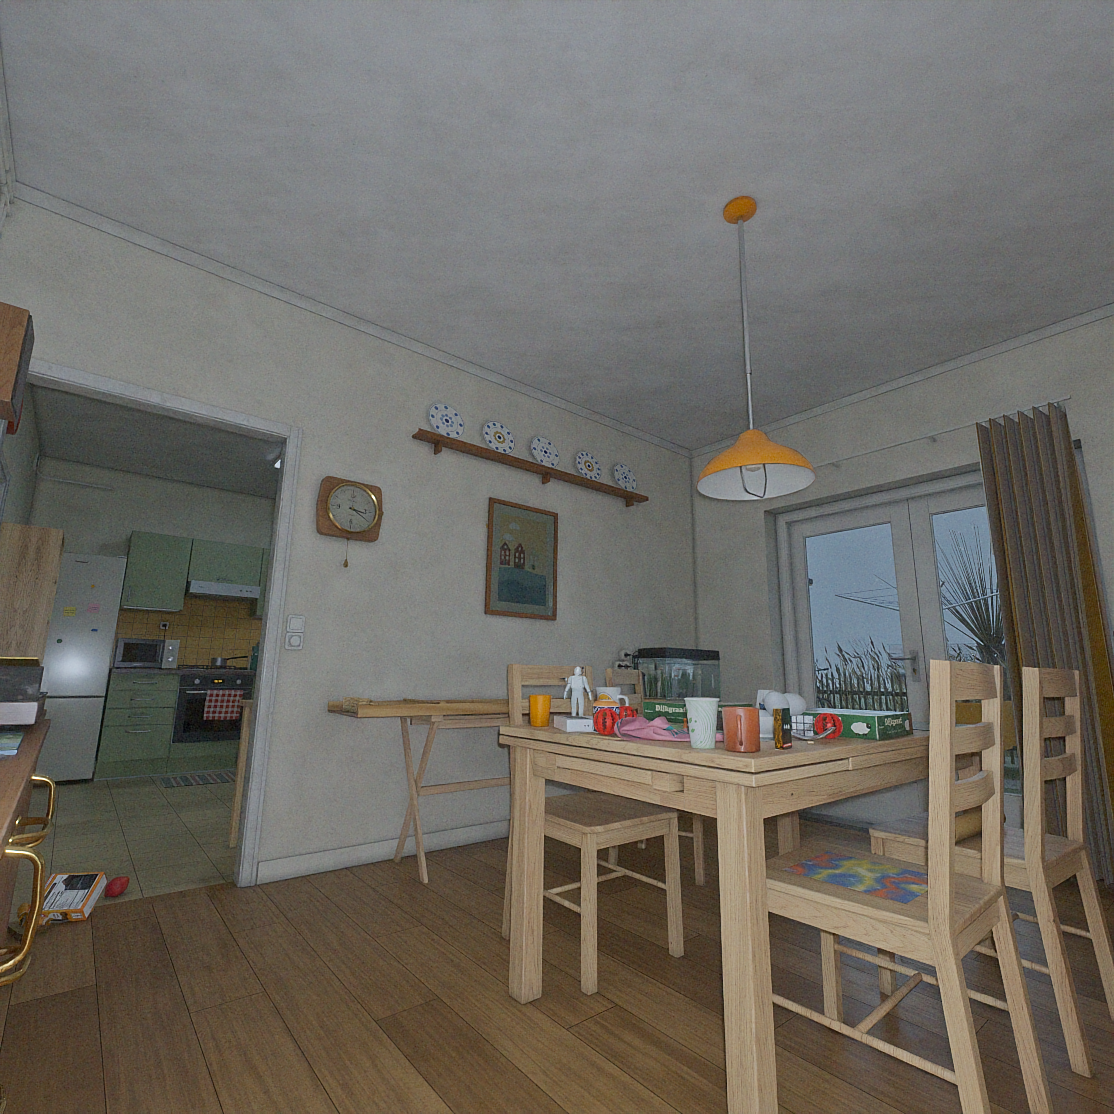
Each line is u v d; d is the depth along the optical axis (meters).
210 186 2.322
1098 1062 1.424
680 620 4.595
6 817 0.498
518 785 1.776
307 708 2.759
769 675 4.161
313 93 1.943
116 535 5.560
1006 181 2.241
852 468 3.897
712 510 4.741
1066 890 2.607
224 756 5.419
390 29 1.746
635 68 1.847
